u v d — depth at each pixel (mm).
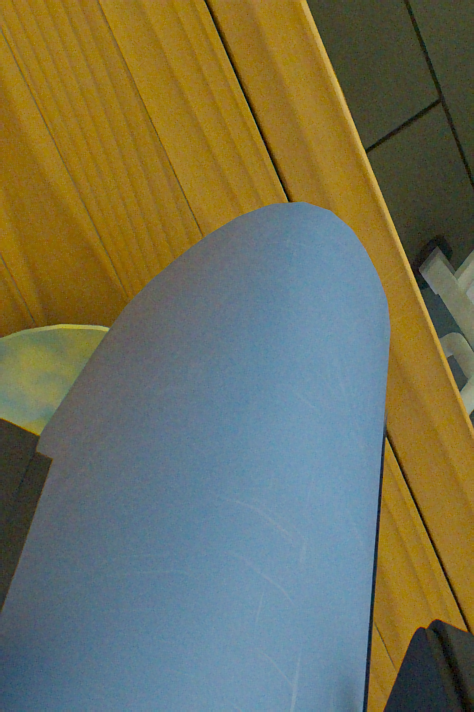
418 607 479
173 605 98
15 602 106
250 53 415
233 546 108
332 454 138
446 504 471
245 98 421
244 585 104
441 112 1363
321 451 136
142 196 418
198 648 94
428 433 463
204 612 98
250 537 110
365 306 189
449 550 476
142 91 410
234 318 157
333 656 111
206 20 409
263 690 95
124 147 412
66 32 400
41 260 415
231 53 414
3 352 399
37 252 414
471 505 474
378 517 160
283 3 414
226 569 104
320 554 120
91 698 87
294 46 418
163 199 419
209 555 105
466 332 1068
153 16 405
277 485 121
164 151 416
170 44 408
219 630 97
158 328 168
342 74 1327
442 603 481
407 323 451
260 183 426
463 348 950
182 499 113
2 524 80
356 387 162
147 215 419
